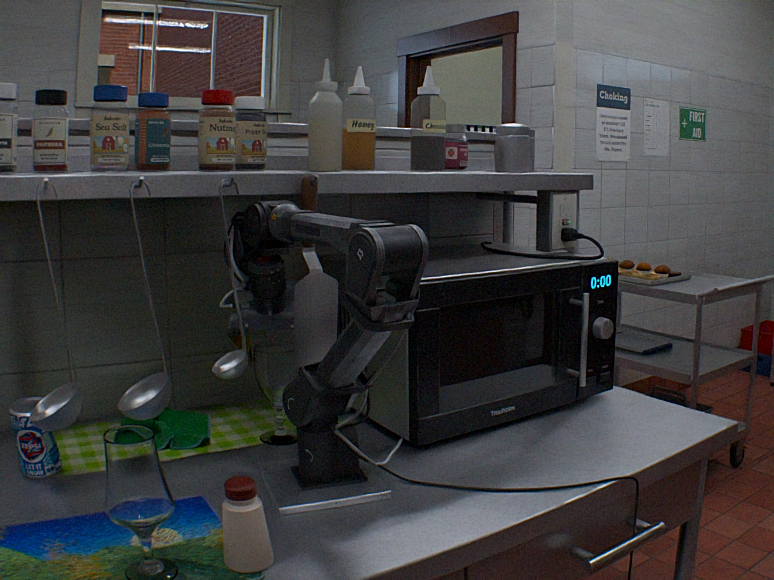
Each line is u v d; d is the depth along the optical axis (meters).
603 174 3.645
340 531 0.841
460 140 1.665
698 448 1.160
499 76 6.197
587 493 0.975
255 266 1.017
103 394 1.155
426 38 4.158
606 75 3.621
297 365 1.053
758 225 4.752
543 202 1.459
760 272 4.815
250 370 1.352
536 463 1.083
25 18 3.675
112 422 1.130
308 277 1.049
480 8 3.796
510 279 1.218
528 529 0.899
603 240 3.674
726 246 4.481
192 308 1.270
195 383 1.277
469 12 3.872
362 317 0.832
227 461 1.028
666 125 3.973
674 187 4.060
